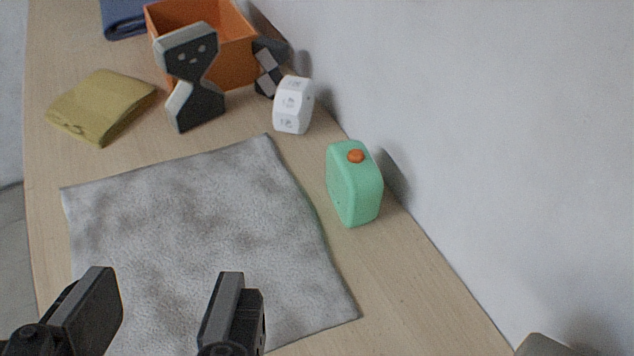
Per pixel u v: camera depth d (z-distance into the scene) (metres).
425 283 0.537
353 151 0.549
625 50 0.259
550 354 0.325
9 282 1.469
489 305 0.504
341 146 0.564
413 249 0.569
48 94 0.764
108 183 0.620
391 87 0.549
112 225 0.575
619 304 0.325
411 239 0.578
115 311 0.148
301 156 0.668
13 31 1.330
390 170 0.619
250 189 0.620
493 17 0.363
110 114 0.683
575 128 0.324
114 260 0.540
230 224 0.583
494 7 0.357
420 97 0.503
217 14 0.872
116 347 0.466
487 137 0.425
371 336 0.493
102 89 0.732
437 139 0.500
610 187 0.308
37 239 0.559
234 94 0.758
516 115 0.380
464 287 0.533
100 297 0.137
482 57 0.394
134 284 0.521
